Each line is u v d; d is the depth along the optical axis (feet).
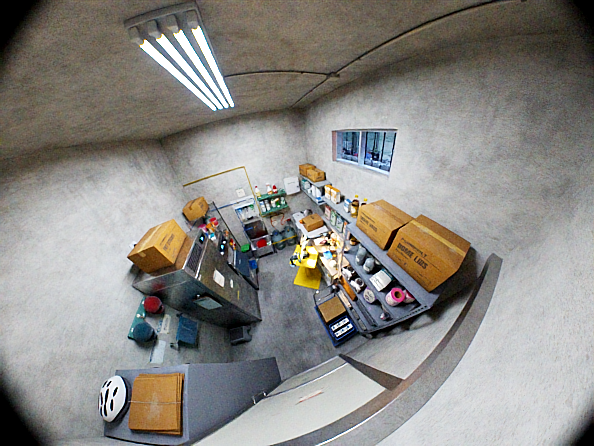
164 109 2.124
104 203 1.785
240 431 0.676
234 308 4.558
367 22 0.819
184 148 5.206
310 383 2.233
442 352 0.692
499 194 1.129
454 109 1.311
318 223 8.477
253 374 2.703
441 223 2.293
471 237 1.709
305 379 2.818
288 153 7.850
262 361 3.619
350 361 2.584
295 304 7.183
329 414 0.763
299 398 1.503
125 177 2.544
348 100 3.463
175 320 3.026
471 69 0.759
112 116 1.132
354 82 2.901
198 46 0.818
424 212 2.649
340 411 0.753
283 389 2.455
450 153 1.705
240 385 1.988
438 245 1.784
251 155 7.028
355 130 4.067
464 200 1.721
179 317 3.251
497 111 0.766
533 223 0.702
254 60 1.596
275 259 10.266
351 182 5.134
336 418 0.656
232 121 5.570
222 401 1.293
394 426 0.357
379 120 2.866
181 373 1.138
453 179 1.816
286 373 4.208
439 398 0.384
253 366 2.966
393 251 2.558
